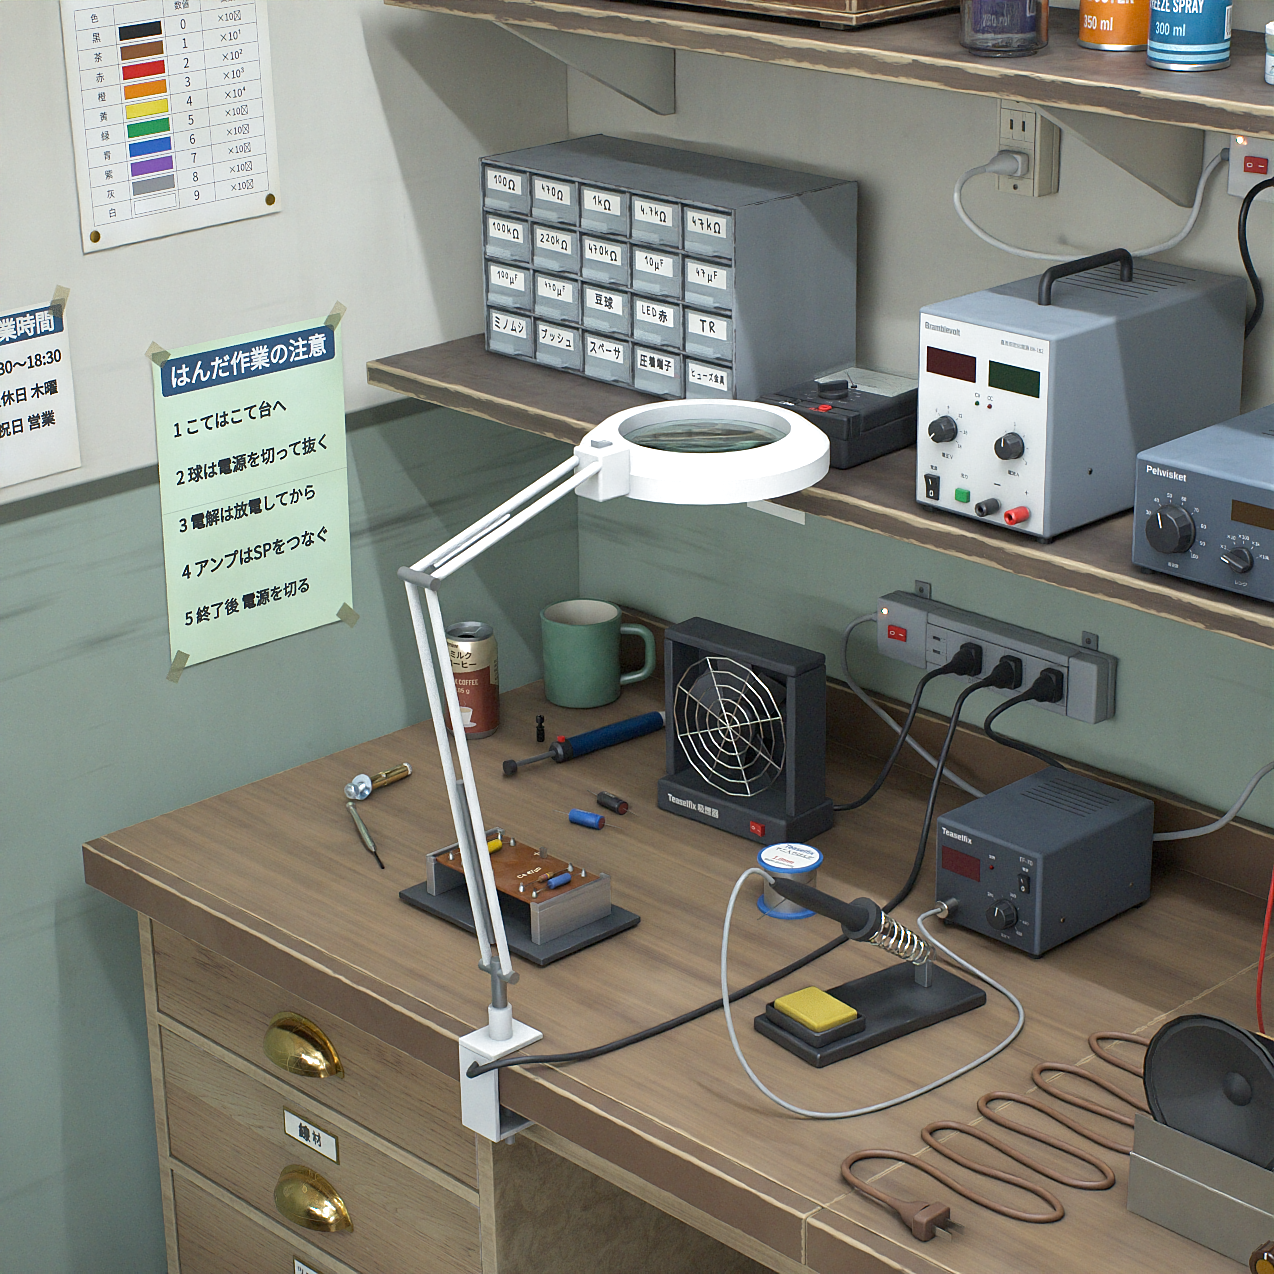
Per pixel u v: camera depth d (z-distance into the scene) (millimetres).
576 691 2852
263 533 2700
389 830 2602
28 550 2527
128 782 2665
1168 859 2506
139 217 2518
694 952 2369
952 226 2523
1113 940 2377
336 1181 2500
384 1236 2467
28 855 2607
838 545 2724
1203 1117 1946
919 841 2562
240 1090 2577
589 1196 2414
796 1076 2176
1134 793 2515
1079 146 2401
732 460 2150
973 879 2367
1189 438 2104
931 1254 1949
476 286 2812
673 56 2709
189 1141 2666
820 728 2540
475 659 2761
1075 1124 2094
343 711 2827
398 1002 2296
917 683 2696
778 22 2323
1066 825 2360
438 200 2752
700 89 2701
